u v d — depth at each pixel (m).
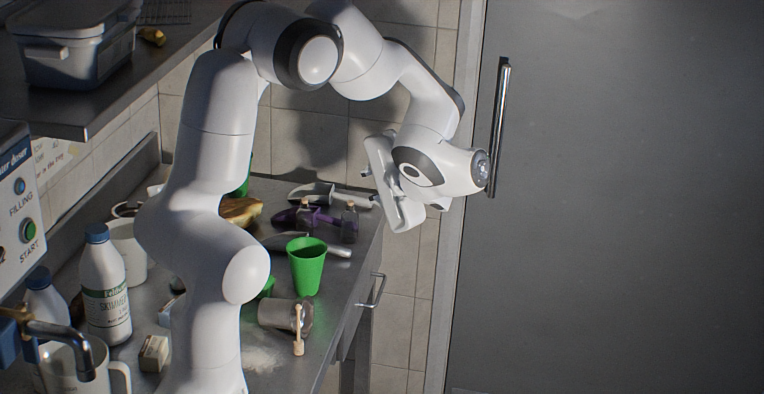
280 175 2.305
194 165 1.221
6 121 1.047
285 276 1.855
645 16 1.931
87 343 1.059
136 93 1.282
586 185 2.150
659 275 2.224
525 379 2.458
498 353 2.434
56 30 1.180
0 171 0.997
